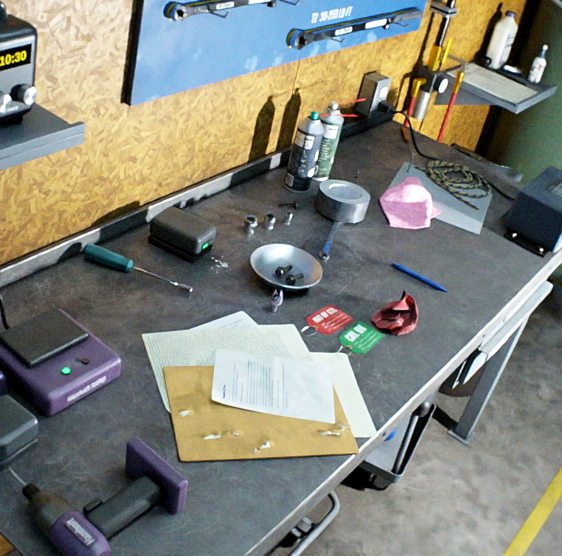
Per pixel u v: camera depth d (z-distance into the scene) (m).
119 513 1.050
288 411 1.332
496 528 2.363
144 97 1.508
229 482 1.191
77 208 1.545
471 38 2.726
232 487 1.184
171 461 1.203
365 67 2.205
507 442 2.691
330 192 1.883
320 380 1.410
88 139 1.471
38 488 1.069
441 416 2.740
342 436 1.307
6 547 1.946
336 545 2.210
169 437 1.242
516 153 3.104
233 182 1.925
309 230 1.831
